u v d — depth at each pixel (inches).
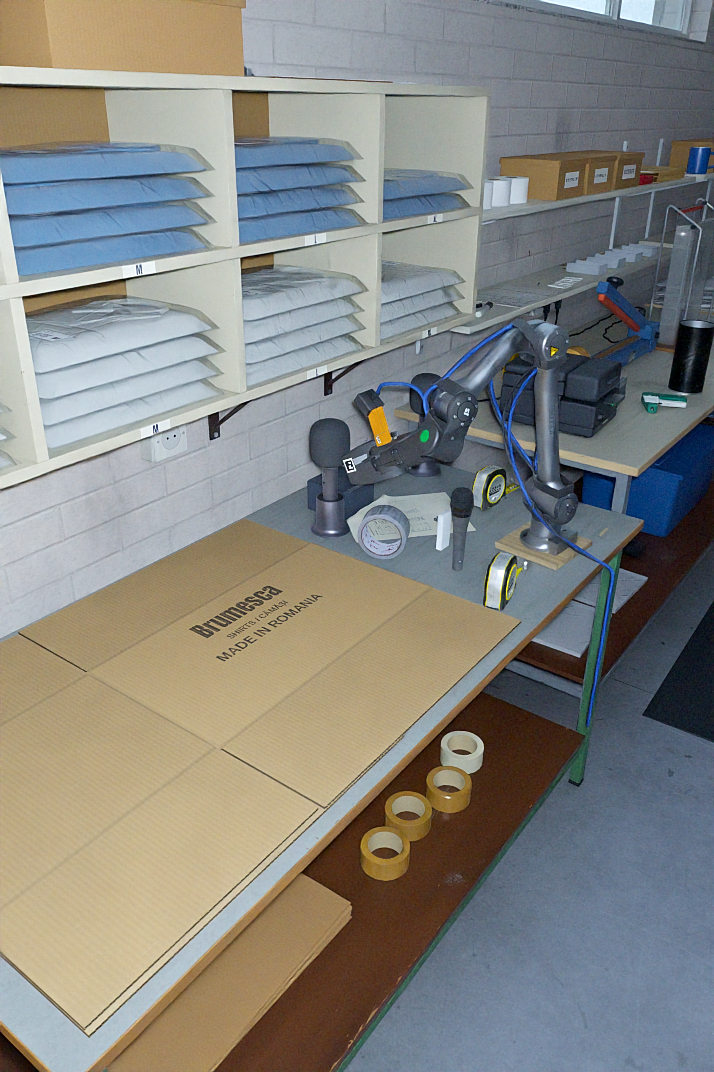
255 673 55.54
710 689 106.54
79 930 38.25
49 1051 33.87
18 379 44.60
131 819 44.17
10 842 42.69
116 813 44.52
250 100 65.43
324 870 72.18
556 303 118.22
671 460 123.75
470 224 77.64
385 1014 62.64
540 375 64.31
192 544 71.50
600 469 82.43
